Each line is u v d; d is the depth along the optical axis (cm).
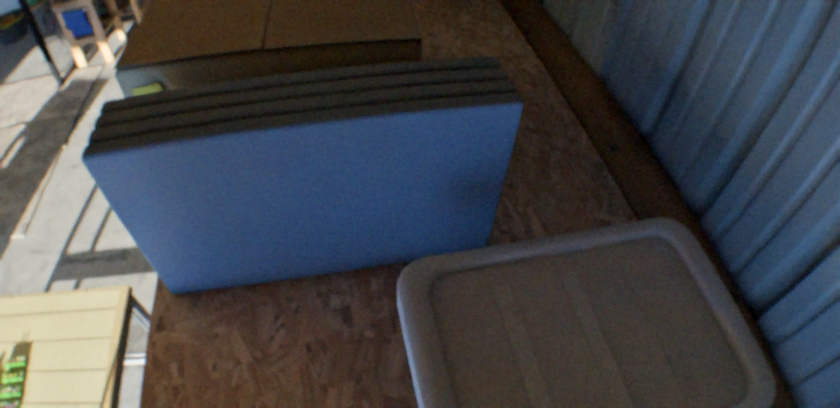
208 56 57.4
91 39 399.2
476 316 49.8
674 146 89.1
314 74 54.1
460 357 46.6
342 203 58.7
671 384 44.7
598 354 47.0
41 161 325.0
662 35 87.8
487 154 57.5
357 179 56.0
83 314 157.6
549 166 88.9
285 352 62.1
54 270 261.4
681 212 85.4
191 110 49.3
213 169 49.6
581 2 120.8
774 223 64.9
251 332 63.6
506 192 83.8
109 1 417.0
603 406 43.3
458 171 58.8
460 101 51.7
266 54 58.4
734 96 70.8
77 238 279.4
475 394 44.0
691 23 78.8
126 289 166.8
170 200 51.5
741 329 47.9
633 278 53.5
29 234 278.1
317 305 67.2
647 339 48.3
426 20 125.4
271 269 66.4
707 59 75.7
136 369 226.0
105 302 162.1
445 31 121.7
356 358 62.2
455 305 50.5
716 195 80.3
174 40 59.4
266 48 58.1
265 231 59.6
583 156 91.4
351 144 51.4
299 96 51.5
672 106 88.0
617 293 52.2
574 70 116.4
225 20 63.3
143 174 47.6
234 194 53.3
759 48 63.4
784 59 59.0
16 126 351.8
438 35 120.0
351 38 60.1
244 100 50.5
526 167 88.3
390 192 59.1
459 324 49.0
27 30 475.6
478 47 117.0
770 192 64.9
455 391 44.2
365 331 64.9
